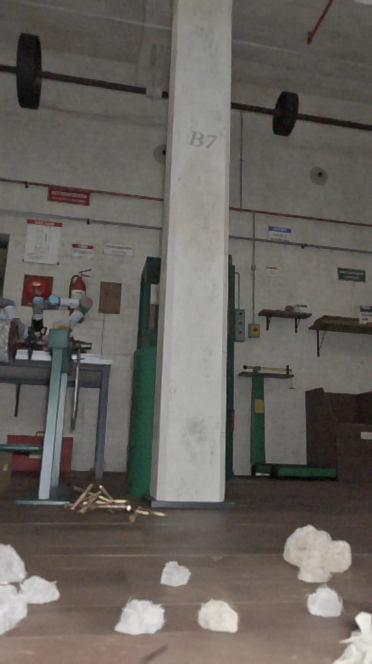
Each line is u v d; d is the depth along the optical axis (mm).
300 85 5517
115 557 892
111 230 4893
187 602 638
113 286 4751
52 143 4975
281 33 4844
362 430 4271
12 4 4627
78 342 2334
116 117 5175
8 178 4808
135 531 1184
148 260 4300
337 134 5665
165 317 1885
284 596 680
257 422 4621
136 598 648
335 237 5363
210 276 1931
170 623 559
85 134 5065
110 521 1335
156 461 1815
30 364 3041
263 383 4721
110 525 1267
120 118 5181
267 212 5170
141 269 4865
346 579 788
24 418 4360
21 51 4189
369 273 5346
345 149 5640
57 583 708
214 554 945
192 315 1882
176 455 1758
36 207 4798
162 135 5232
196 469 1760
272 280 5109
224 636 523
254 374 4643
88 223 4859
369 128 5057
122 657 462
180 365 1831
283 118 4899
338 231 5387
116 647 484
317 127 5633
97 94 5191
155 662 453
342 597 685
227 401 4135
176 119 2072
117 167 5053
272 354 4932
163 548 987
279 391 4862
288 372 4805
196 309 1891
